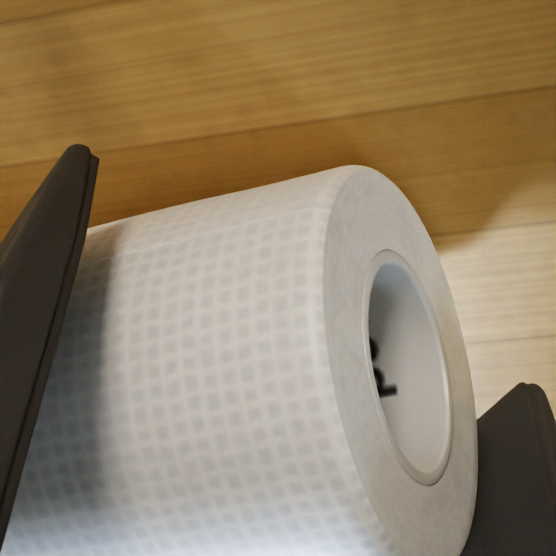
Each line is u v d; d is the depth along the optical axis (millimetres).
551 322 163
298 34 137
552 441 147
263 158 151
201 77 143
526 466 146
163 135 150
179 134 150
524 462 147
